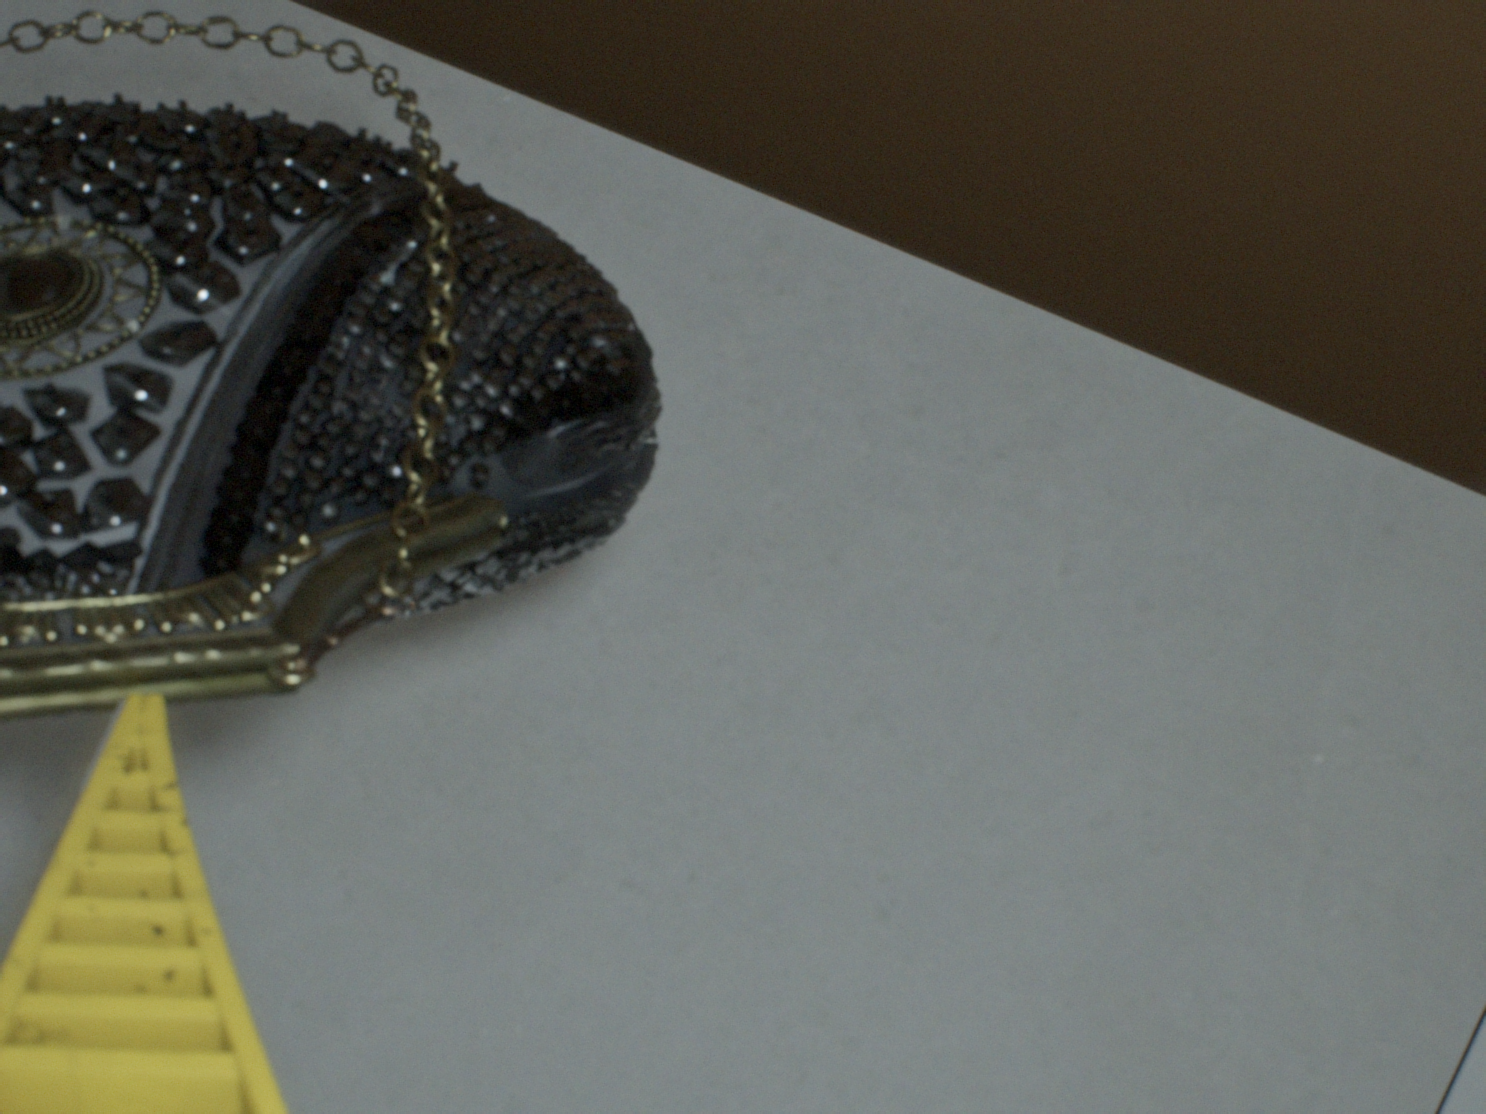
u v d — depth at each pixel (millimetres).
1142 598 677
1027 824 654
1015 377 707
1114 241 884
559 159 750
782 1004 642
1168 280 886
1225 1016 629
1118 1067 627
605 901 657
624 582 693
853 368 713
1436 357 841
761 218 735
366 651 692
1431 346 838
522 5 956
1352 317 848
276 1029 651
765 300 724
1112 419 699
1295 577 675
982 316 715
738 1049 638
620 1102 635
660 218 739
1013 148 869
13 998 272
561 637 688
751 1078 635
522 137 755
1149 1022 631
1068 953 640
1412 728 655
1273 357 892
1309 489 685
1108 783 657
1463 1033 622
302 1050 649
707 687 678
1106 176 854
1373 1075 620
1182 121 807
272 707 688
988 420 702
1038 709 667
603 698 680
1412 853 641
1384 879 639
